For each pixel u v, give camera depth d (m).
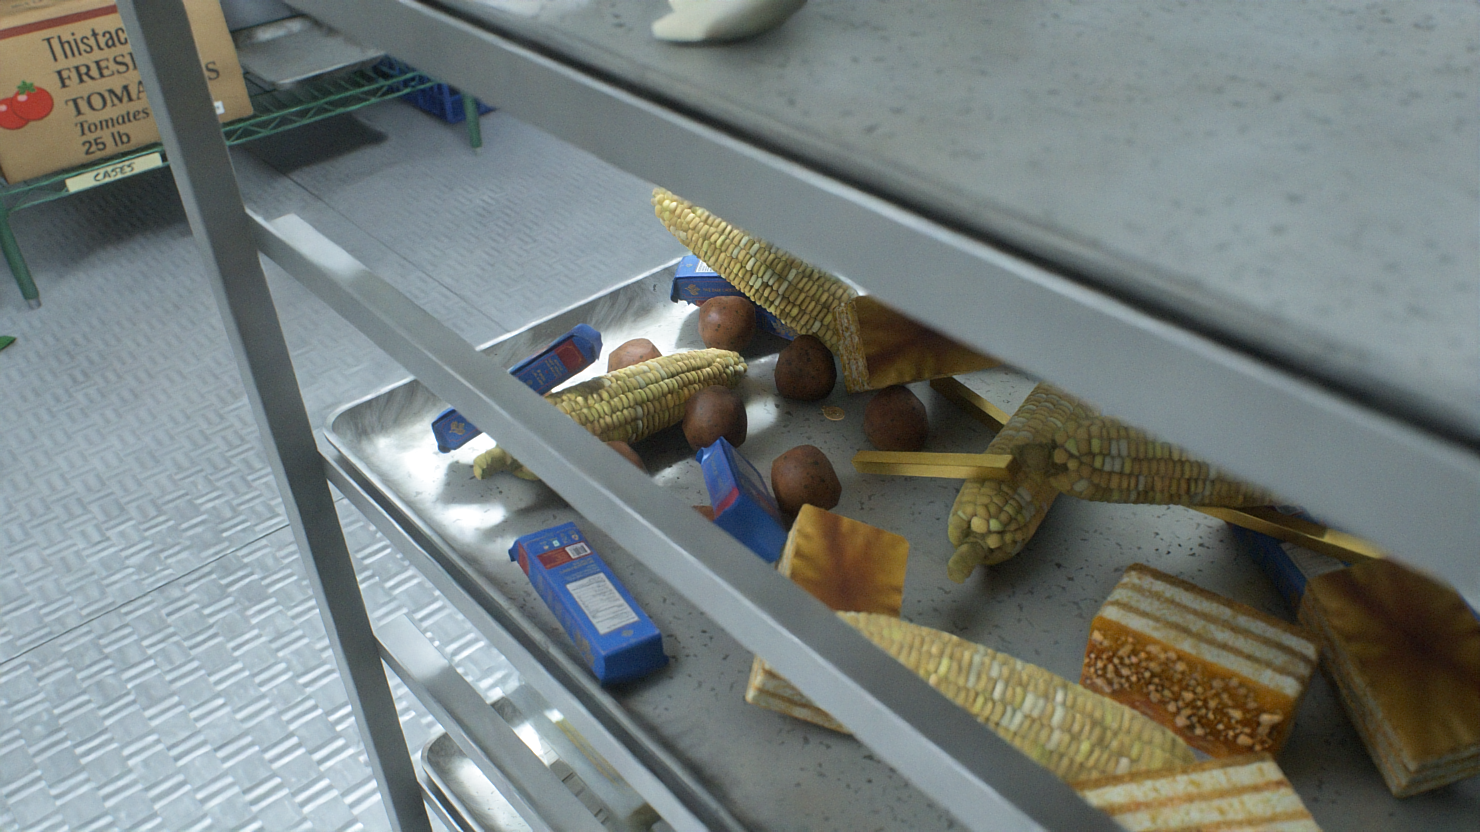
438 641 1.365
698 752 0.570
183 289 2.035
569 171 2.375
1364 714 0.542
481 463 0.690
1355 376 0.209
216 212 0.631
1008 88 0.380
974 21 0.432
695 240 0.794
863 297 0.735
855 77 0.391
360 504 0.712
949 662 0.509
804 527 0.591
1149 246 0.294
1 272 2.101
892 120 0.362
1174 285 0.231
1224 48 0.403
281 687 1.316
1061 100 0.371
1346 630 0.543
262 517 1.549
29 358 1.872
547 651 0.594
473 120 2.396
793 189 0.289
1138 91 0.375
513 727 0.988
